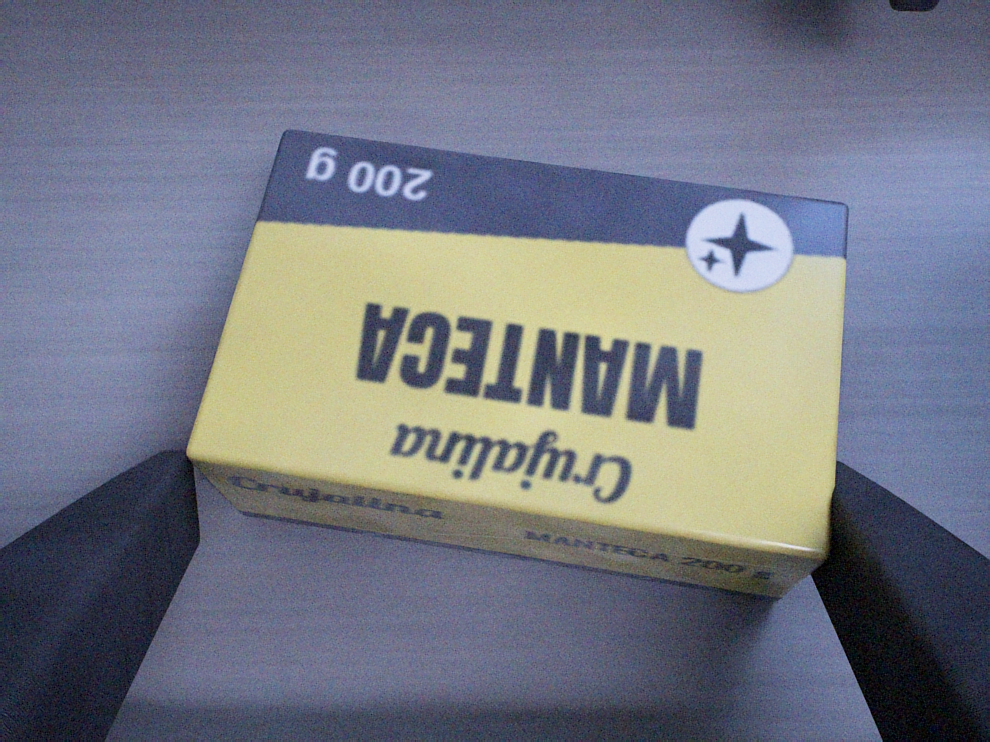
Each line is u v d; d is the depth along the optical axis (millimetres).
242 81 231
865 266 211
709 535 155
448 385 164
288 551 190
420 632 184
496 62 232
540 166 180
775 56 232
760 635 183
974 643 121
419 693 180
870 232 214
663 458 159
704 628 184
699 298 170
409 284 171
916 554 140
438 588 187
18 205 219
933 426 198
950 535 145
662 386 164
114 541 139
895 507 152
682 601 186
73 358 205
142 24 237
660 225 175
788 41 233
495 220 176
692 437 161
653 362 165
